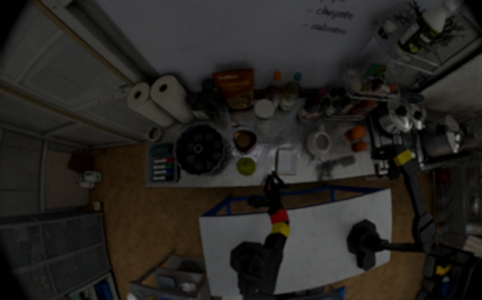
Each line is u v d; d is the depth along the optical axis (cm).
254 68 61.1
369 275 131.6
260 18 36.7
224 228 68.9
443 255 105.8
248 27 40.1
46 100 53.7
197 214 160.1
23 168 74.1
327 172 74.1
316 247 64.6
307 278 61.6
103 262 136.3
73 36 25.9
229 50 49.9
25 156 77.8
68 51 34.9
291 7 32.2
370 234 56.0
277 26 39.5
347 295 129.1
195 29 38.9
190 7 30.9
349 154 74.9
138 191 168.0
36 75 34.9
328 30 38.7
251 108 82.2
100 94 72.7
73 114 79.0
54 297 48.5
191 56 50.8
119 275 147.5
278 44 47.4
